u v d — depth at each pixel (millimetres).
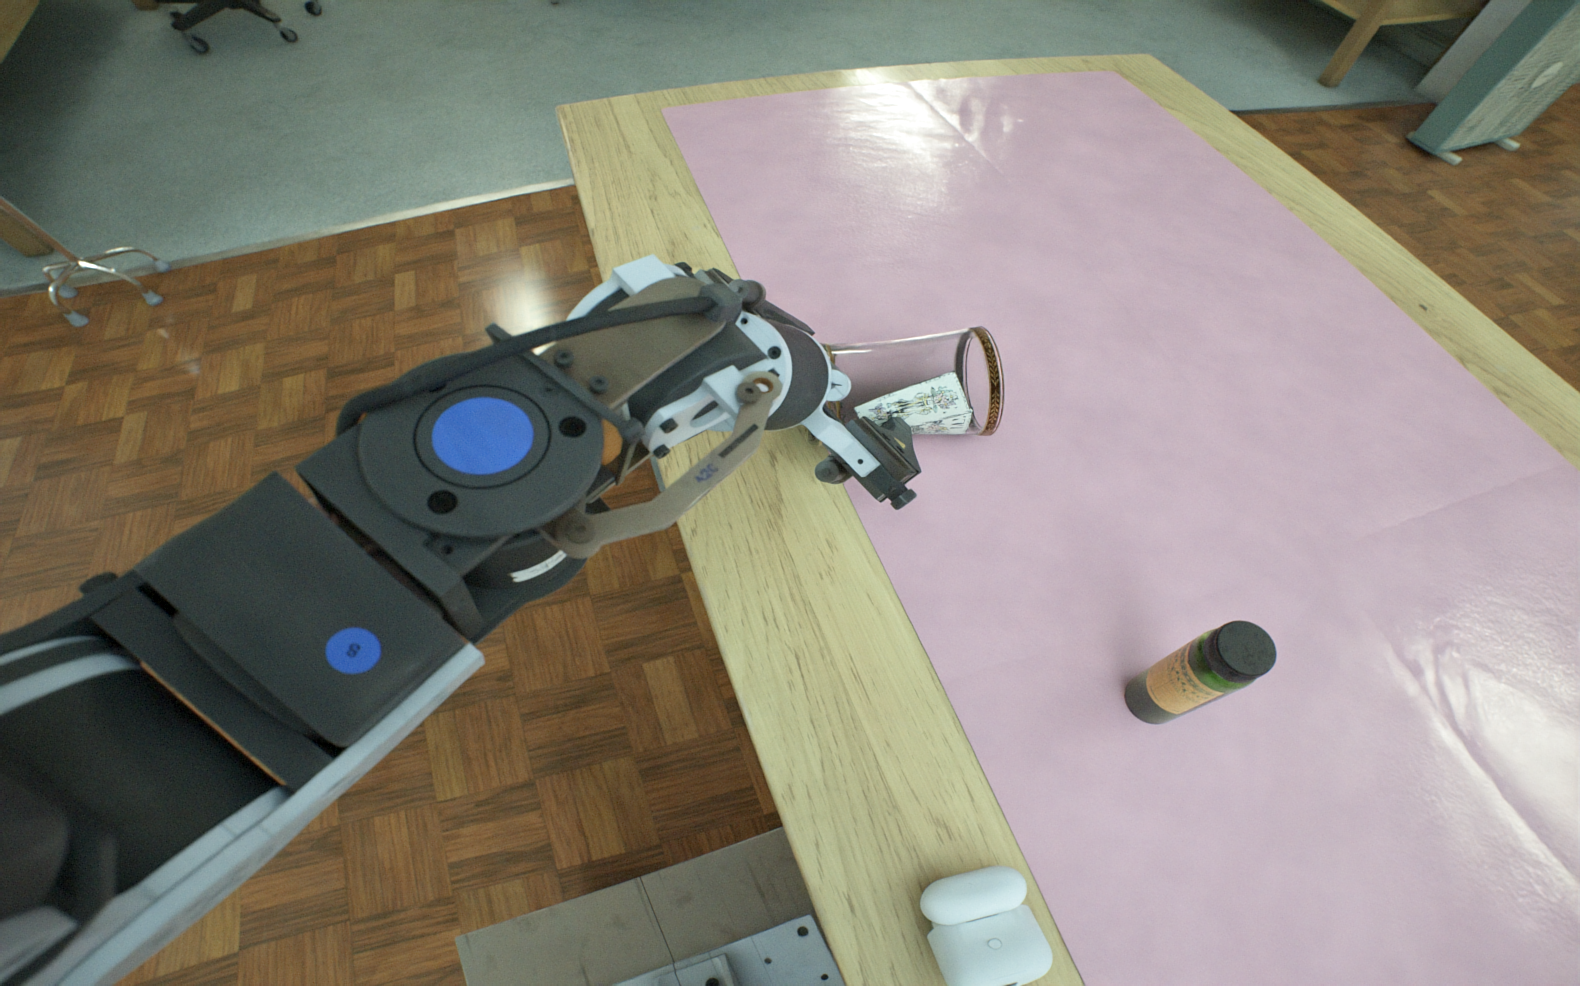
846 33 2493
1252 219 660
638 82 2216
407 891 940
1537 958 320
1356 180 2128
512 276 1653
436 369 179
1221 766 371
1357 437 508
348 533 188
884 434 367
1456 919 328
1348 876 339
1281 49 2704
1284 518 464
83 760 141
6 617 1127
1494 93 2097
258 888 925
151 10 2496
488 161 1933
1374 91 2537
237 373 1463
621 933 550
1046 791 363
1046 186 664
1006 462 478
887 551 438
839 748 373
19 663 145
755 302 372
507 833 997
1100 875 339
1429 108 2485
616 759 1069
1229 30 2779
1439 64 2463
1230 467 485
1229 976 313
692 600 1222
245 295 1604
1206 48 2643
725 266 576
